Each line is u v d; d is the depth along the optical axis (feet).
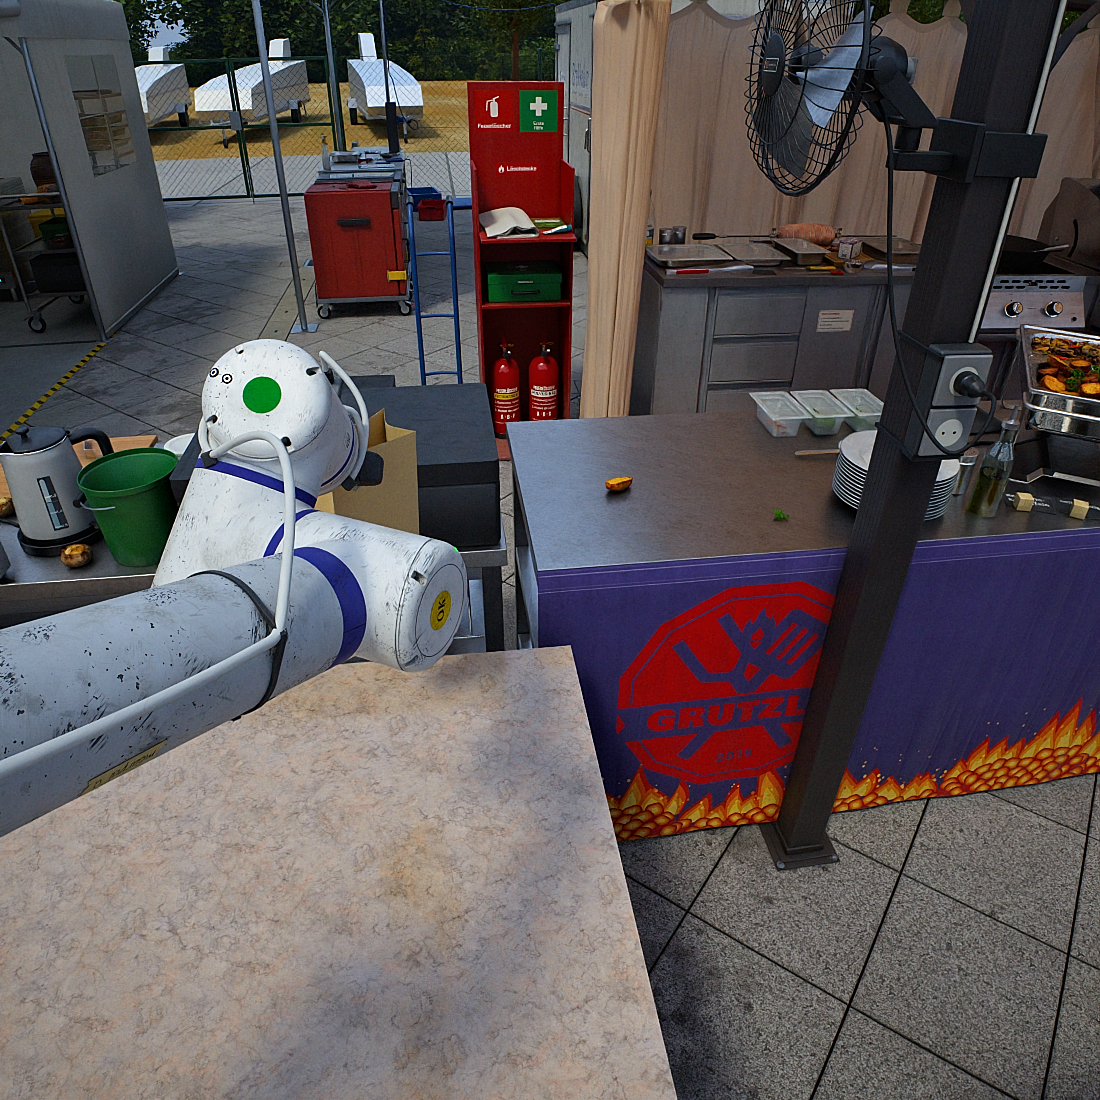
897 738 6.214
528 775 3.988
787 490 5.742
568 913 3.343
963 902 6.033
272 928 3.256
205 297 20.476
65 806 3.755
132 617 1.227
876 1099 4.831
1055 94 12.829
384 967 3.126
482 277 12.371
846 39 3.054
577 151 24.423
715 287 11.096
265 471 1.960
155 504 4.647
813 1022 5.257
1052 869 6.256
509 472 12.110
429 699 4.443
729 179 12.890
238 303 19.977
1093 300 12.004
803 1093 4.871
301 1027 2.914
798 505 5.557
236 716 1.443
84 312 19.379
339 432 2.158
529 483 5.789
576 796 3.878
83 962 3.094
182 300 20.257
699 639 5.315
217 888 3.408
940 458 4.261
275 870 3.494
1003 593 5.520
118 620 1.205
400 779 3.954
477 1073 2.790
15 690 1.004
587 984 3.080
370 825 3.714
